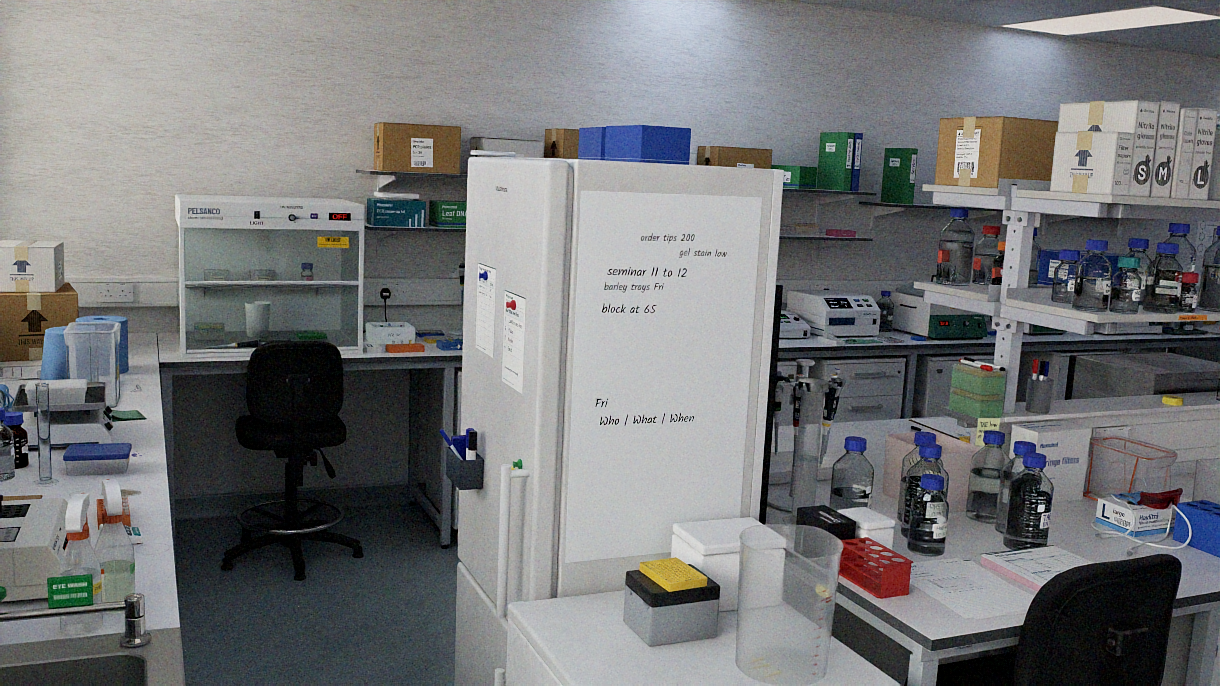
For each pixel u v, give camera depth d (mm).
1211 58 7343
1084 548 2627
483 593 2712
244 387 5191
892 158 6300
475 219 2692
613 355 2339
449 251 5493
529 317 2330
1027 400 3092
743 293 2439
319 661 3809
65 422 3053
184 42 4858
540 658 2130
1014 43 6663
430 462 5380
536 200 2276
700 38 5839
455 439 2710
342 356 4654
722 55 5906
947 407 3099
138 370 4157
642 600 2148
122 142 4826
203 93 4924
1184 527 2689
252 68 4989
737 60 5946
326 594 4394
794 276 6313
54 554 2010
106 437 3075
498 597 2371
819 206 6283
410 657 3878
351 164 5235
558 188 2230
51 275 4277
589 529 2384
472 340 2735
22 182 4695
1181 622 2563
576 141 5315
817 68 6149
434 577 4634
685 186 2341
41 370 3758
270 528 4637
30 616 1801
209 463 5184
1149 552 2617
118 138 4817
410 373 5479
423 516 5416
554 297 2266
